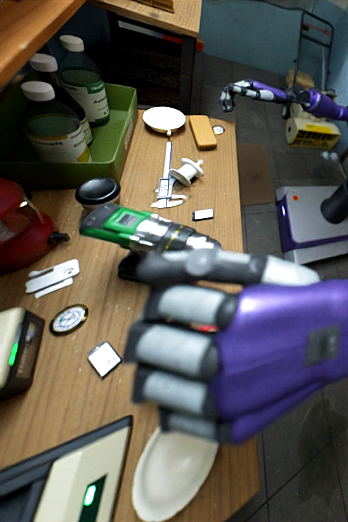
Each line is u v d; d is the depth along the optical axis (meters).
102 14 1.016
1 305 0.369
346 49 2.588
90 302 0.418
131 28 1.899
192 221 0.594
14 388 0.301
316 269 1.494
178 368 0.191
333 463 0.962
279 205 1.527
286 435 0.949
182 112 0.836
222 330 0.199
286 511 0.827
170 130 0.707
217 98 2.118
